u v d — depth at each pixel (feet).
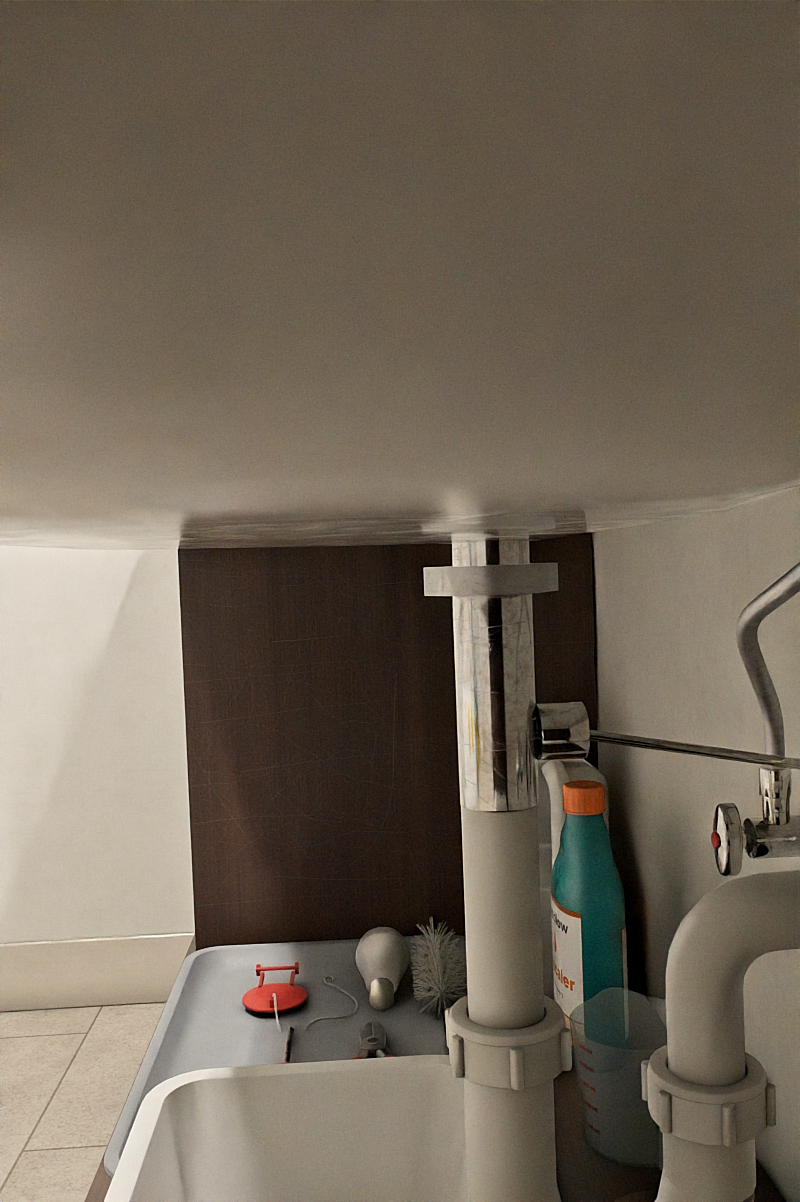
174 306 0.721
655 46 0.705
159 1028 3.248
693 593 2.917
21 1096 4.306
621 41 0.702
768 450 0.827
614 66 0.705
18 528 0.884
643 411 0.775
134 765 5.174
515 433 0.777
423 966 3.523
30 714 5.136
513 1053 1.376
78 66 0.684
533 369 0.751
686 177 0.724
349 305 0.728
